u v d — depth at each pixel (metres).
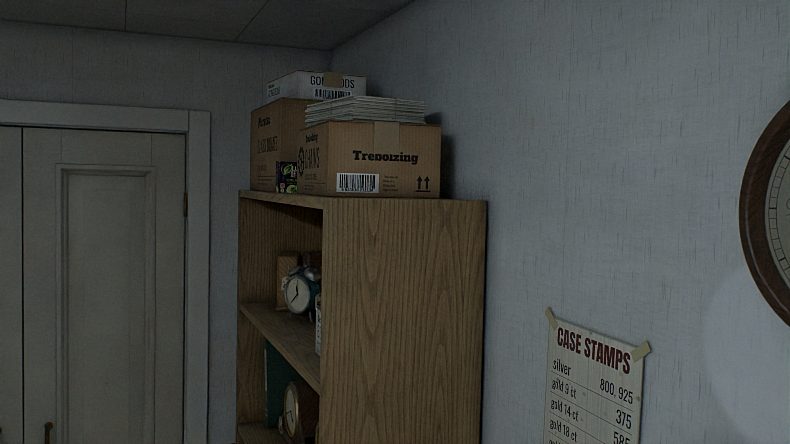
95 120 1.960
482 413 1.285
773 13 0.717
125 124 1.989
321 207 1.175
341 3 1.616
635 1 0.908
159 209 2.049
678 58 0.838
